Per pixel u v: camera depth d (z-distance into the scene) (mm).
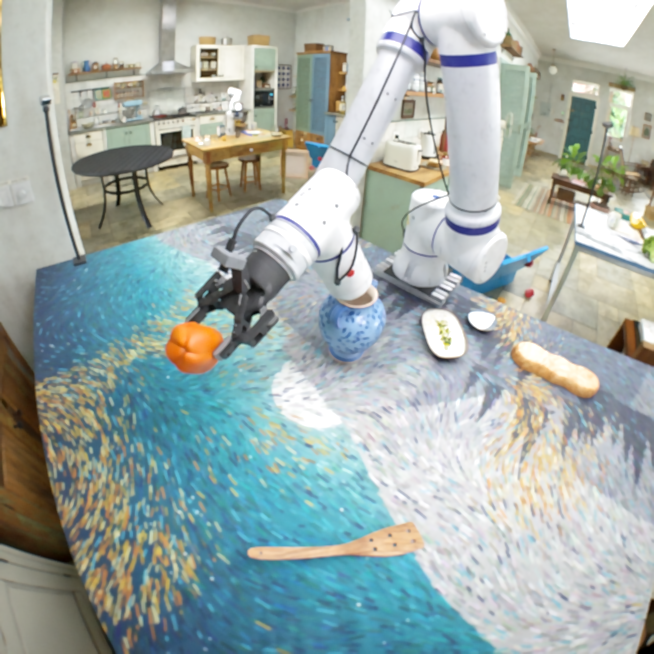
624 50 3634
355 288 560
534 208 3692
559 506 224
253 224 1399
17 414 553
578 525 169
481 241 678
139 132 4393
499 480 326
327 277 545
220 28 5288
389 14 1964
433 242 823
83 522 210
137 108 4412
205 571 196
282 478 389
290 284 994
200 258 1106
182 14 4701
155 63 4686
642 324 846
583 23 3956
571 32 4243
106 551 177
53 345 581
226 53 5232
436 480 362
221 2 5098
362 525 295
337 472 403
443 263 921
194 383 588
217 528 277
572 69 6514
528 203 3868
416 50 594
